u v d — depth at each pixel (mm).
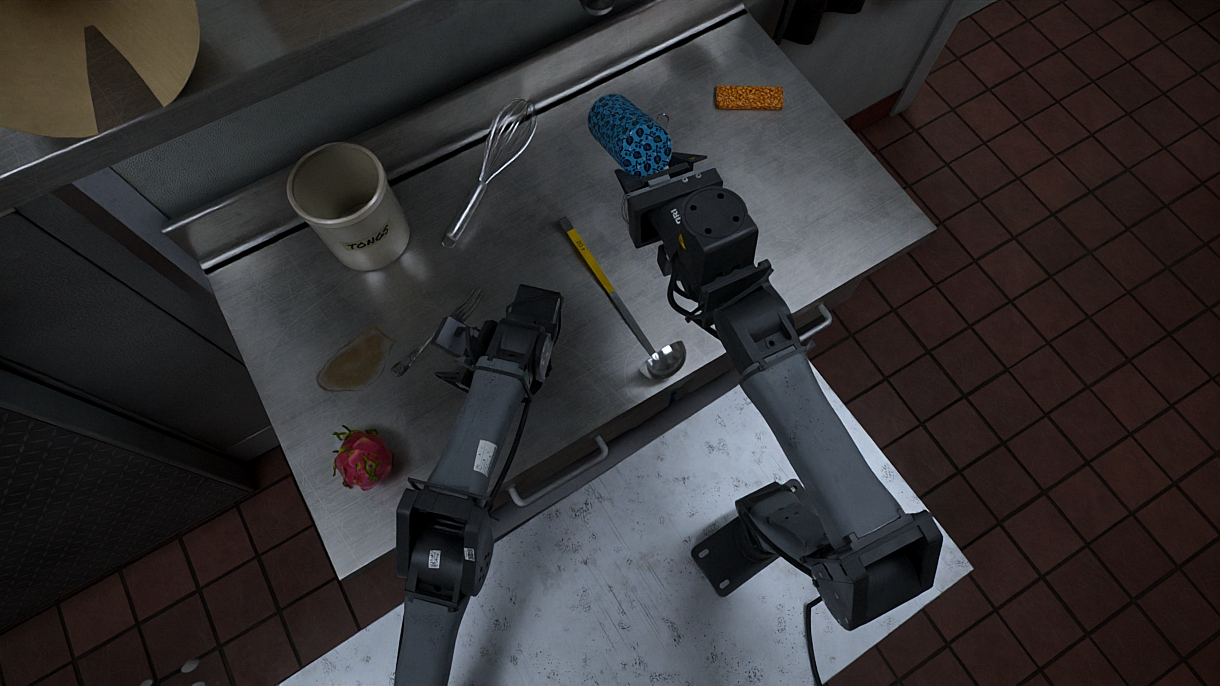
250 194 1139
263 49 688
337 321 1170
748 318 677
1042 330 2102
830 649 976
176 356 1435
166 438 1604
